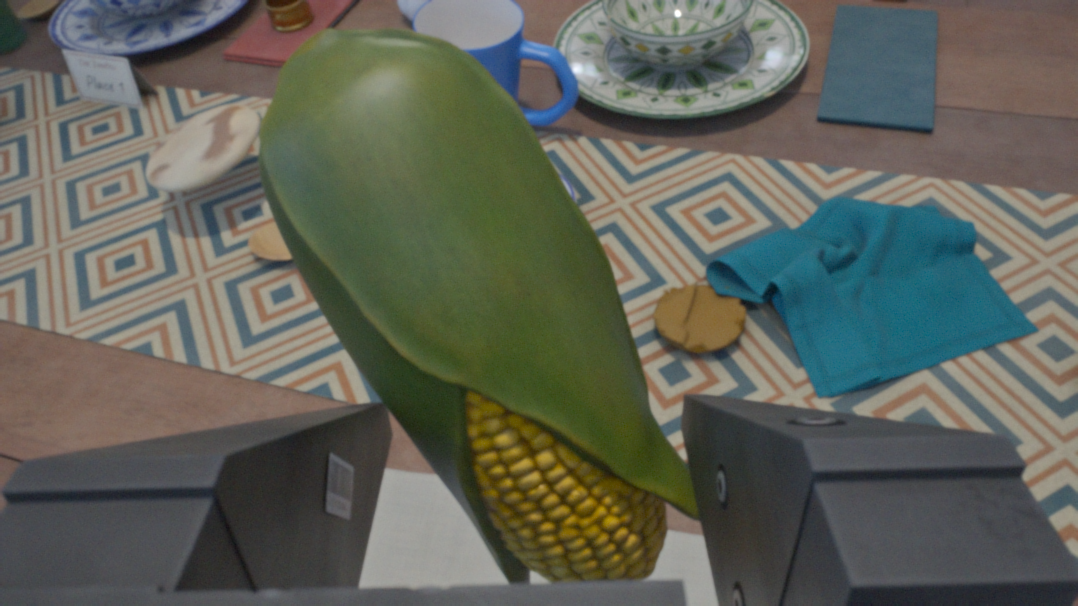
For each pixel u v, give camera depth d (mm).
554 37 806
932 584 81
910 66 699
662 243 597
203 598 77
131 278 634
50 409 557
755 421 117
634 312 556
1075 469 447
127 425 540
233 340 578
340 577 142
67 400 560
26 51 905
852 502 89
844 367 501
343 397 534
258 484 105
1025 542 84
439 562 452
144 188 709
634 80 728
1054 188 595
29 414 556
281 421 139
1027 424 469
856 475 91
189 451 99
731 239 592
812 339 517
